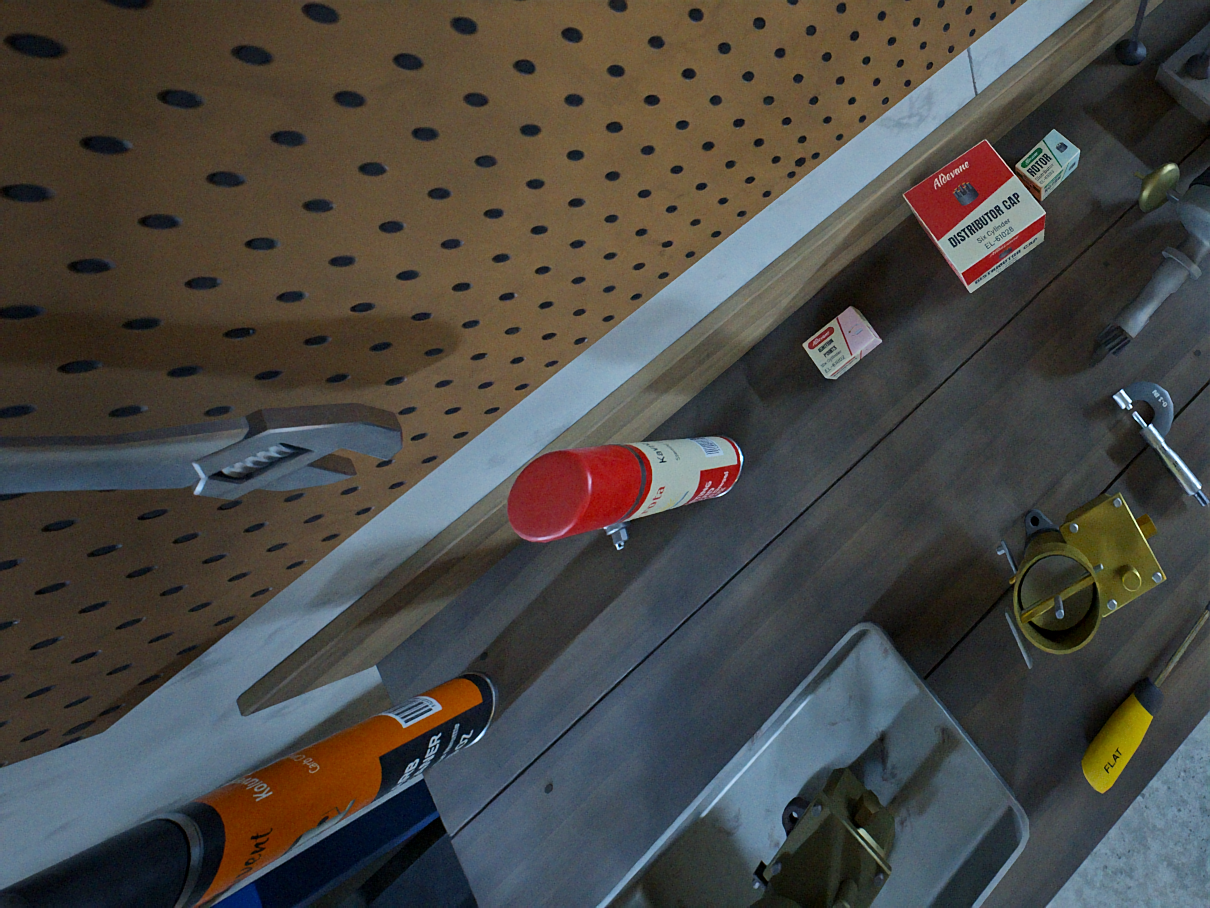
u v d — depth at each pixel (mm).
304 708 509
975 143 607
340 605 436
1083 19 586
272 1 166
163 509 256
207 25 161
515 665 504
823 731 476
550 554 532
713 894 446
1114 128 645
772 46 310
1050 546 413
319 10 174
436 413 331
